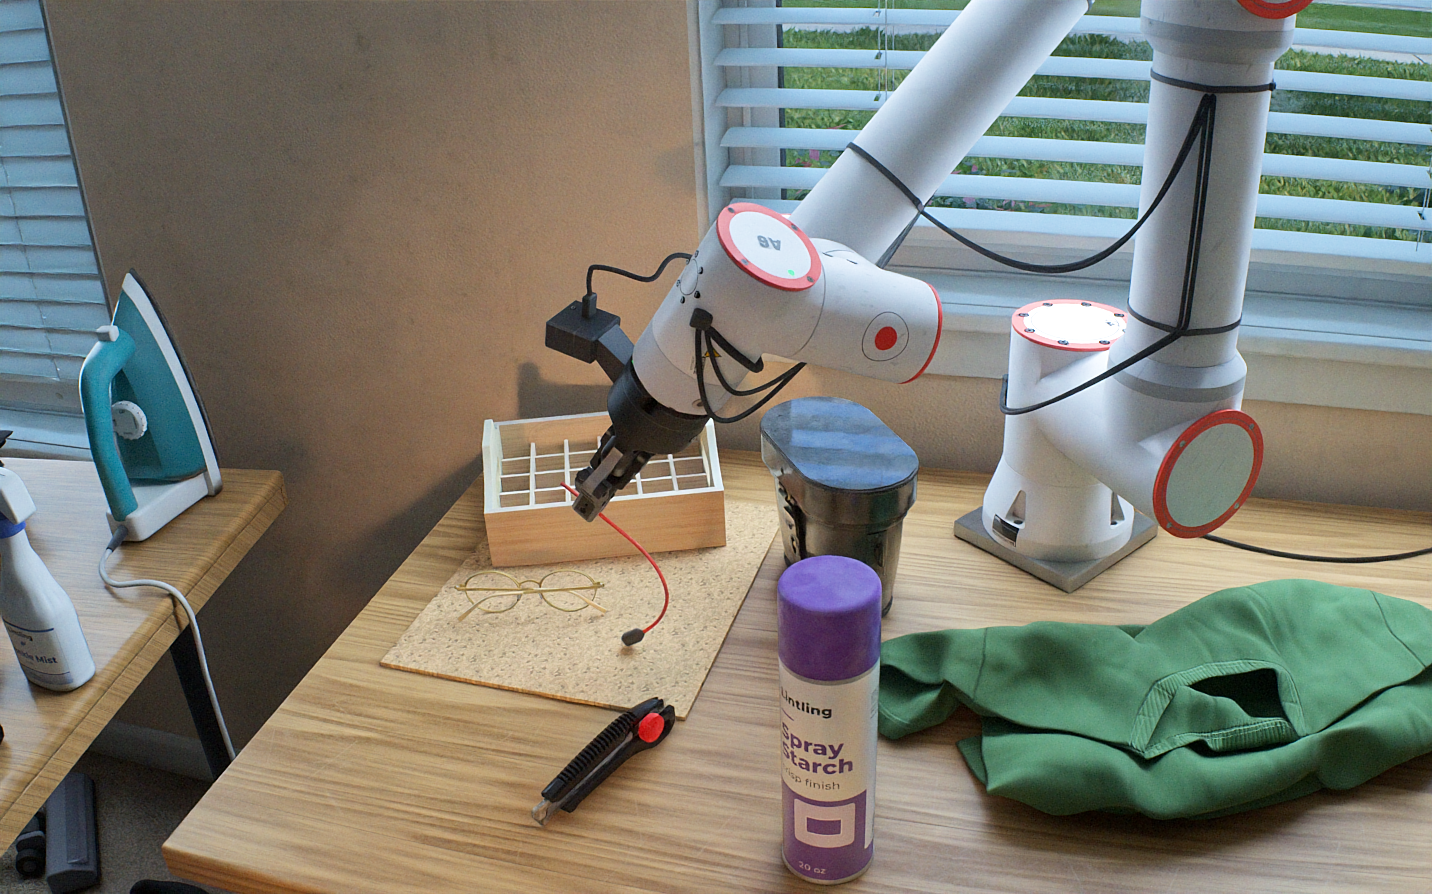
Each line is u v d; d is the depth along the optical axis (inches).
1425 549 45.52
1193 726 35.60
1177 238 35.93
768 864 33.89
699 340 33.26
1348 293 49.82
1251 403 49.75
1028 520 45.54
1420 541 46.38
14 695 42.44
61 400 69.81
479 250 56.09
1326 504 49.28
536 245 55.21
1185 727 35.41
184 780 79.82
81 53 56.85
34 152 62.59
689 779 37.12
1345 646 37.68
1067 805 33.54
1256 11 31.86
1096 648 37.53
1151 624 39.74
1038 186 49.70
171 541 51.97
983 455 54.15
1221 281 36.20
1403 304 49.36
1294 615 39.30
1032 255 52.95
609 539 47.66
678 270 53.97
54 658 41.78
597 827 35.42
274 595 70.06
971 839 34.32
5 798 37.87
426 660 42.54
